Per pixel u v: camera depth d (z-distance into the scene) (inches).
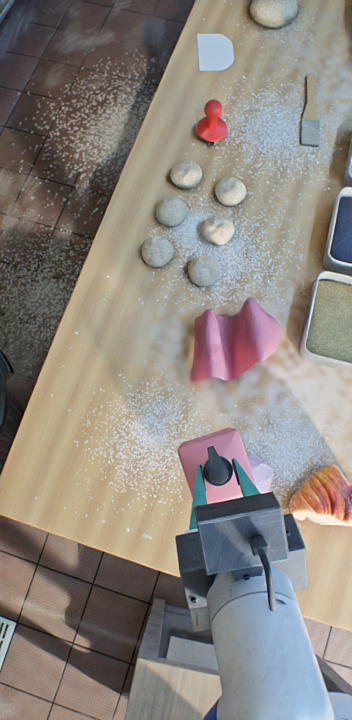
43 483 40.55
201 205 46.72
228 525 16.34
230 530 16.37
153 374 42.75
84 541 39.44
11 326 81.47
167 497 40.27
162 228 46.13
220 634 16.46
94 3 98.90
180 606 71.03
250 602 16.59
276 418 41.81
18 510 40.02
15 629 70.25
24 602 71.20
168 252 44.41
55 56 95.29
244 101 49.70
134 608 70.97
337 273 42.88
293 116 49.25
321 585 38.56
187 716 37.40
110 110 91.88
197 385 42.51
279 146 48.32
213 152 48.17
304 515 38.79
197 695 37.78
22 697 67.95
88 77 93.88
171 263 45.26
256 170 47.66
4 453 64.50
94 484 40.53
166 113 49.33
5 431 62.13
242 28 52.18
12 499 40.23
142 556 39.15
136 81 93.57
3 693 68.06
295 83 50.30
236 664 15.18
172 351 43.24
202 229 45.37
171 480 40.60
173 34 96.54
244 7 52.97
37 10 98.49
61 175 88.41
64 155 89.46
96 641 69.86
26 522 39.80
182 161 46.70
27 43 96.22
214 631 16.93
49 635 70.07
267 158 48.00
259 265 45.17
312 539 39.42
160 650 64.21
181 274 45.00
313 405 42.06
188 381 42.60
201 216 46.41
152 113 49.34
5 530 73.64
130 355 43.17
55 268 83.95
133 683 38.01
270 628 15.70
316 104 49.63
